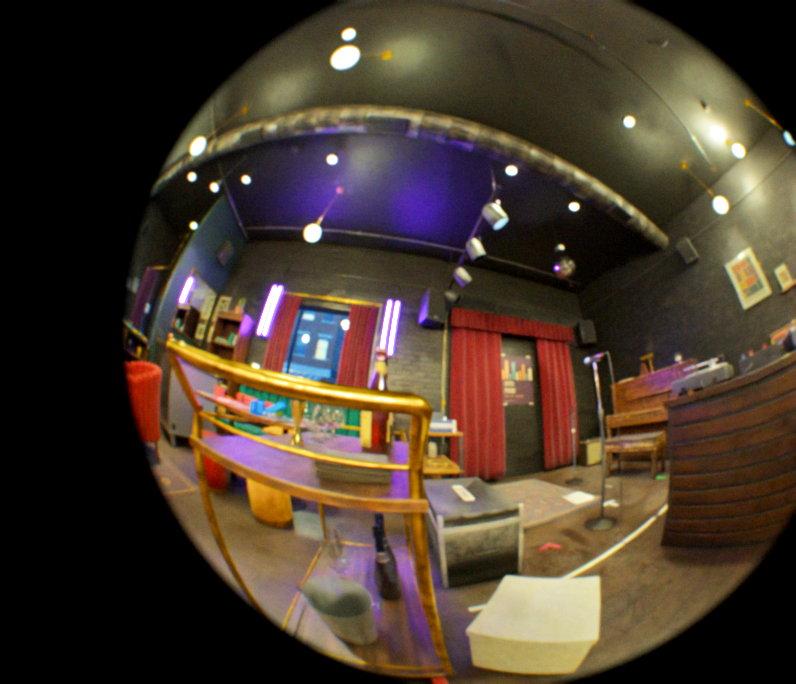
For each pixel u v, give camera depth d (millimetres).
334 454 307
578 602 228
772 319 1005
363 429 494
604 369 3893
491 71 1074
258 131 697
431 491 1060
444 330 3366
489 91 1301
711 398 630
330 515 1029
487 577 622
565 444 3194
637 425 2659
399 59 815
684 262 2410
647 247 3104
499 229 3203
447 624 274
